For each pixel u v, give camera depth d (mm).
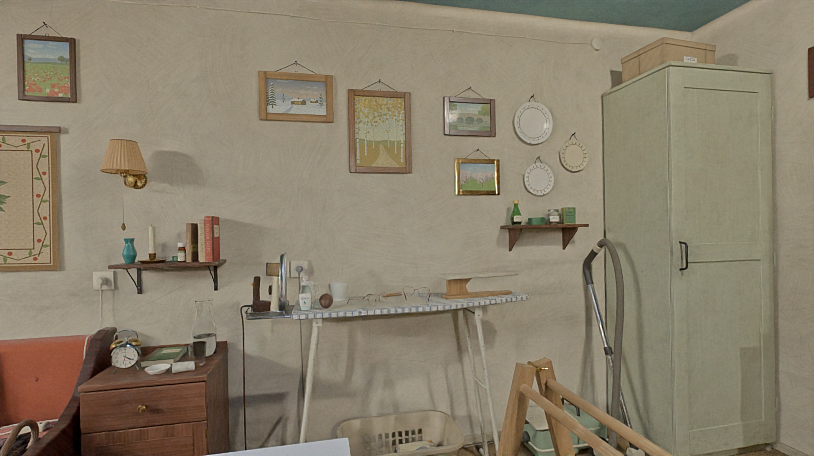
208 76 1922
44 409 1638
